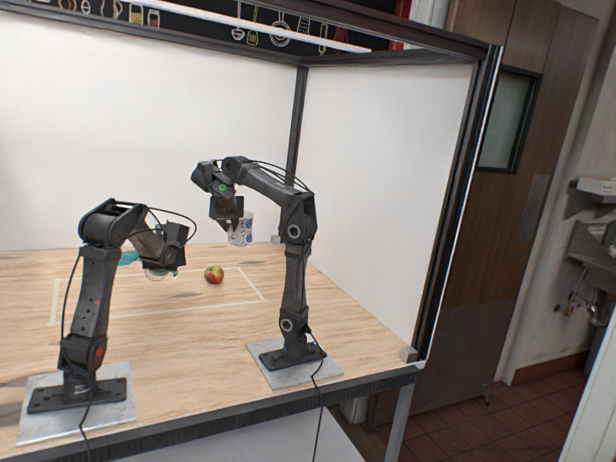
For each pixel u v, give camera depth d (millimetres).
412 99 1324
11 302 1283
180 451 1491
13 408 890
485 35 1612
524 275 2362
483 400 2375
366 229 1552
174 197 1866
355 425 2049
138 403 953
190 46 1710
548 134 1956
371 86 1512
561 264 2390
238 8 2487
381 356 1274
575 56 1876
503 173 1895
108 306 925
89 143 1648
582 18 1822
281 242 2149
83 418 842
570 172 2206
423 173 1286
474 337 2182
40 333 1153
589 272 2294
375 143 1496
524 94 1922
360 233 1586
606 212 2347
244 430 1625
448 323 2049
